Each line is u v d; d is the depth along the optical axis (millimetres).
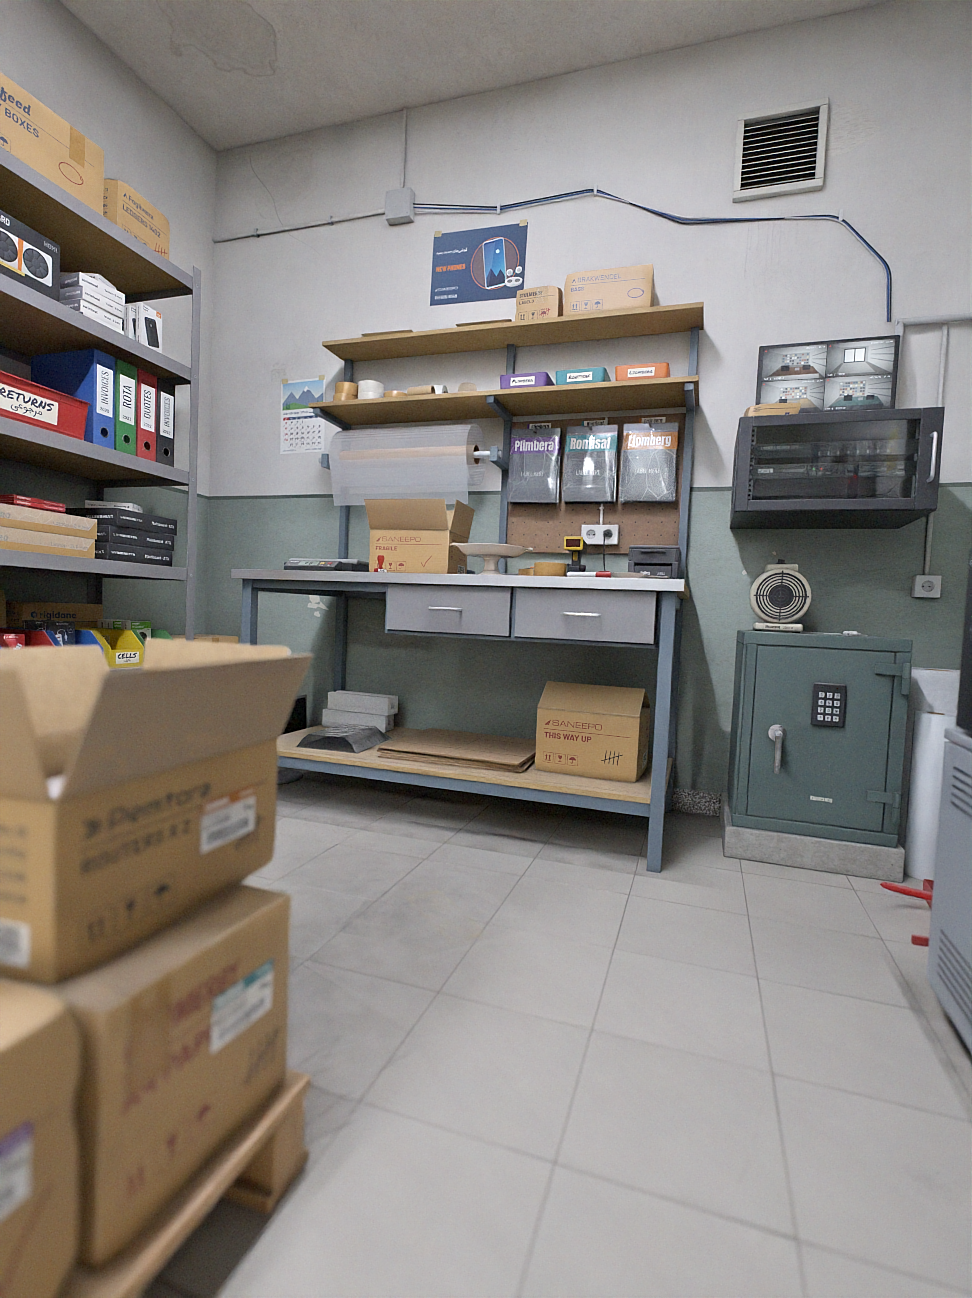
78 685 925
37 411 1874
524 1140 899
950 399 2176
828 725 1919
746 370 2372
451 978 1290
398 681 2862
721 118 2370
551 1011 1196
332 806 2369
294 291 2962
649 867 1883
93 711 574
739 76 2346
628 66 2467
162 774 707
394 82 2619
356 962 1332
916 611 2228
